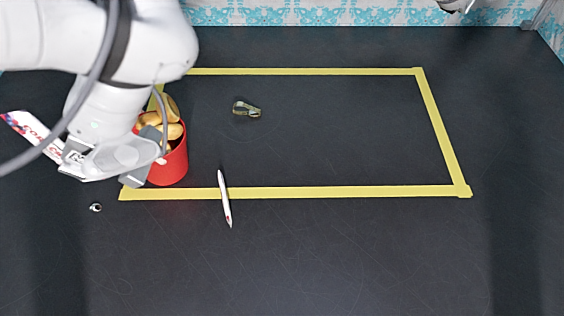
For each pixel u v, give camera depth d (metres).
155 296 0.716
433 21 1.298
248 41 1.239
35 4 0.207
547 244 0.796
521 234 0.810
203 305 0.707
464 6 0.715
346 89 1.096
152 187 0.872
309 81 1.116
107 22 0.234
